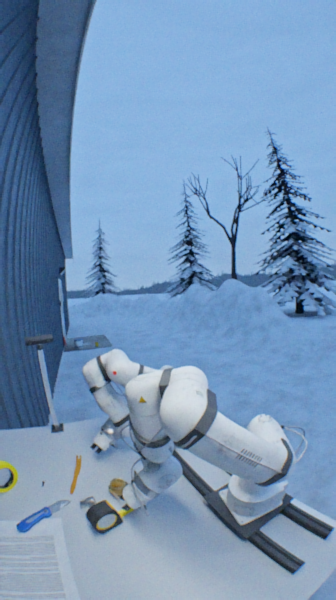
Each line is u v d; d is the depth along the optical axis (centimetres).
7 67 56.3
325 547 15.3
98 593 13.1
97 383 64.3
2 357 114.1
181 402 27.3
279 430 31.8
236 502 33.4
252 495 32.8
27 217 197.5
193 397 28.1
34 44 71.3
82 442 71.9
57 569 17.2
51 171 304.6
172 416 26.3
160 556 24.9
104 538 29.6
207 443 24.6
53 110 170.5
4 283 132.9
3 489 36.8
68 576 16.0
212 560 22.4
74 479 50.4
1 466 39.9
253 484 33.1
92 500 40.5
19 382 138.1
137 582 17.3
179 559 23.8
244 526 28.8
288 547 20.1
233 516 32.7
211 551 25.1
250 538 25.5
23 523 27.4
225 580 16.1
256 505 30.7
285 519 28.9
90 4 48.1
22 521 28.0
